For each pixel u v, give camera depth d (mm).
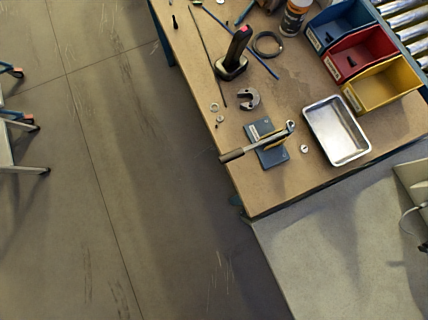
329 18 648
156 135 1532
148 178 1461
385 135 584
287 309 1276
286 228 576
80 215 1403
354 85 615
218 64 607
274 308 1277
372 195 596
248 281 1313
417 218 581
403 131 587
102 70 1655
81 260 1339
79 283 1308
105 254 1348
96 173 1468
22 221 1393
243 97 611
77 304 1280
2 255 1342
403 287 541
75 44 1713
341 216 583
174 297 1292
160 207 1416
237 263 1337
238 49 503
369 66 570
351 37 584
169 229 1384
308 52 646
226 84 620
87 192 1438
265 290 1301
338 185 603
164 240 1368
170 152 1503
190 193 1437
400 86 596
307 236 571
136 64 1667
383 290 539
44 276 1315
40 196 1431
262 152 561
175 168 1476
